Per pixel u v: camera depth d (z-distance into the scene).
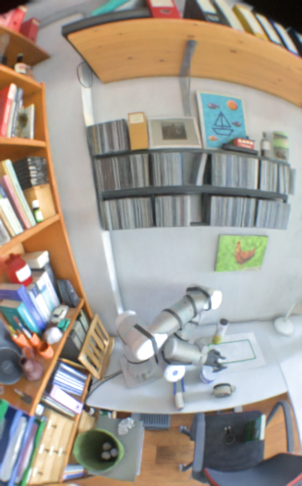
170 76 0.411
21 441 0.219
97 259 0.815
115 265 0.946
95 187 0.649
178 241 0.831
